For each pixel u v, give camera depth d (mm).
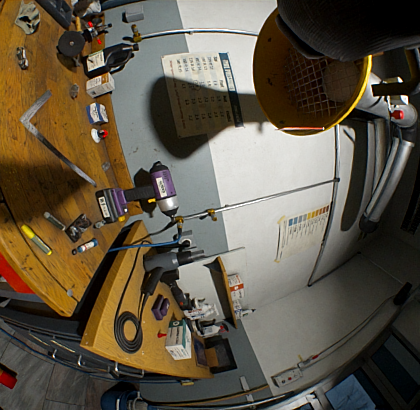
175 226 738
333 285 1240
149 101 499
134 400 368
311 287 1336
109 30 286
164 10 292
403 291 599
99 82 343
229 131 617
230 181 708
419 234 915
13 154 119
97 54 281
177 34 379
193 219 744
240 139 640
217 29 373
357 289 1044
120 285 325
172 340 403
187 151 616
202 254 553
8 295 137
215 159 654
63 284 185
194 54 438
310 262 1173
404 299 571
